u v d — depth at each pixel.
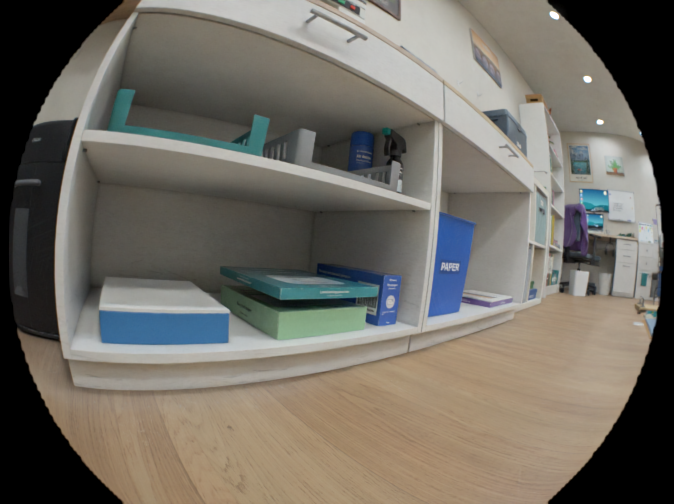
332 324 0.618
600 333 0.928
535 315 1.389
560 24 1.351
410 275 0.770
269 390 0.492
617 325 1.038
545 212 1.780
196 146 0.396
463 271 0.952
